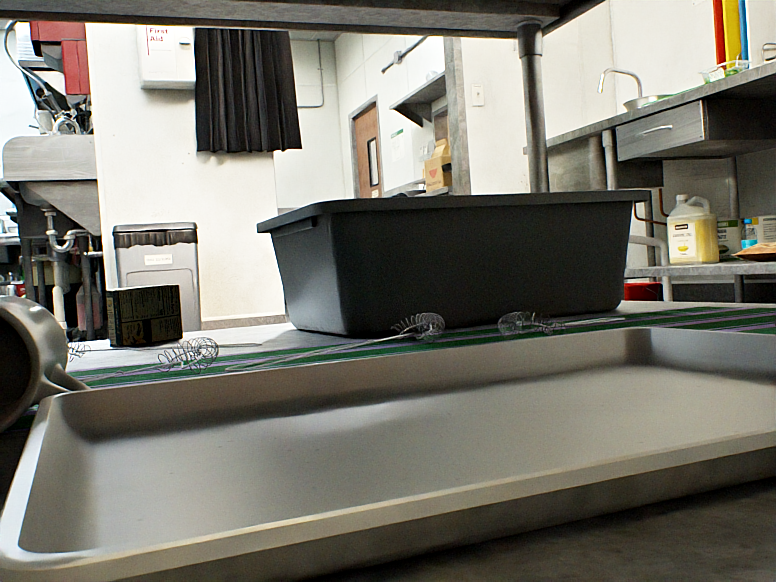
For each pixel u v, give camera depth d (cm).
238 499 30.7
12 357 58.2
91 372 82.5
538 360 59.3
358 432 41.8
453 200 102.3
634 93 426.2
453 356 57.1
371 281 101.0
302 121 928.6
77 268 498.9
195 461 37.7
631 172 353.6
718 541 23.1
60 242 415.9
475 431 40.0
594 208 113.7
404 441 38.9
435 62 669.7
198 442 42.2
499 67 416.0
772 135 287.2
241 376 51.4
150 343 119.9
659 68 406.0
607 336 62.3
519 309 110.6
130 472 36.4
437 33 163.5
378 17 151.1
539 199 107.6
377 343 92.4
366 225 99.8
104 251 347.5
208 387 50.4
